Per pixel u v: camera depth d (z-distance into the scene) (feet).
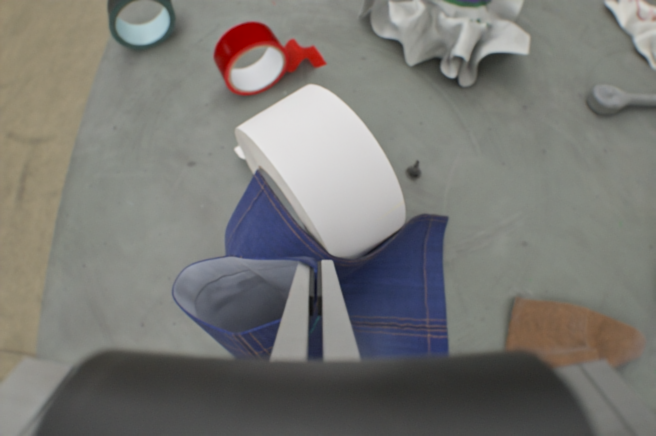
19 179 4.769
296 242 0.980
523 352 0.179
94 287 1.305
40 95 5.389
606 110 1.495
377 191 0.948
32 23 6.226
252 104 1.595
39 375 0.225
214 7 1.869
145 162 1.506
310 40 1.733
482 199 1.389
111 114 1.617
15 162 4.892
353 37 1.732
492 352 0.186
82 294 1.295
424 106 1.562
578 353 1.041
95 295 1.293
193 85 1.655
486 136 1.496
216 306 0.865
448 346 1.185
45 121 5.158
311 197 0.894
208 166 1.485
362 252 1.048
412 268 1.286
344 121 0.938
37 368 0.232
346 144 0.922
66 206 1.442
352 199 0.926
